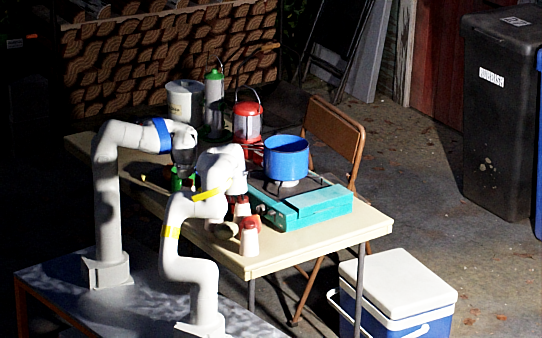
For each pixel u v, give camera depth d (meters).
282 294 4.944
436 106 6.763
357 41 6.796
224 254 3.767
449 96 6.659
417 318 4.378
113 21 5.974
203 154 3.686
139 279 3.950
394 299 4.359
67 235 5.213
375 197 5.848
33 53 6.109
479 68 5.529
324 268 5.172
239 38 6.526
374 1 6.763
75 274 3.939
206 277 3.526
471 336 4.794
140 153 4.366
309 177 4.145
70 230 5.256
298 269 4.758
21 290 3.934
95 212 3.816
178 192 3.567
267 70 6.750
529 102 5.399
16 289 3.933
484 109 5.587
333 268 5.179
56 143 6.029
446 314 4.462
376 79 6.911
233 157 3.677
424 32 6.695
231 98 6.820
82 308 3.759
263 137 6.369
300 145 4.107
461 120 6.629
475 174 5.779
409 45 6.784
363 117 6.756
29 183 5.623
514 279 5.247
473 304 5.021
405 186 5.993
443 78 6.663
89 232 5.256
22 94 5.752
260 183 4.065
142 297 3.851
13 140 5.803
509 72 5.380
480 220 5.734
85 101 6.097
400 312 4.315
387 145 6.433
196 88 4.572
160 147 3.754
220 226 3.809
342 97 6.997
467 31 5.492
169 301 3.846
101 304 3.791
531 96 5.391
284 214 3.883
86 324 3.680
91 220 5.350
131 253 4.098
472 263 5.341
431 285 4.477
